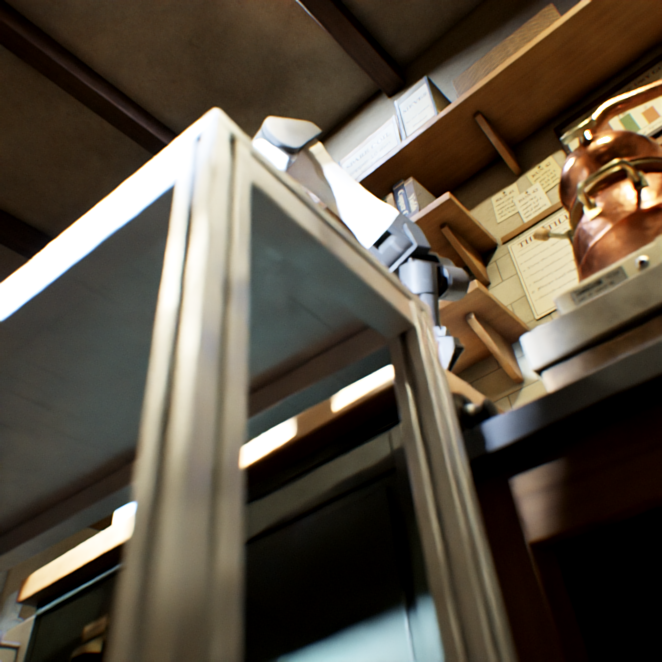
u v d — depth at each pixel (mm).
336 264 604
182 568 286
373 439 818
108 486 898
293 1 2265
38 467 890
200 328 378
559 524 609
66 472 905
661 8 1573
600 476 604
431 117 1787
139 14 2261
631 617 873
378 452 802
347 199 1034
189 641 272
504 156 1742
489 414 751
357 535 766
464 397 799
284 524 860
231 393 371
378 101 2485
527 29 1696
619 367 603
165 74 2421
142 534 312
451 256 1693
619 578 914
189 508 306
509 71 1655
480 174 1876
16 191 2746
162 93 2474
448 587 515
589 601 797
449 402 641
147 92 2467
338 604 739
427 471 584
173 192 532
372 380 817
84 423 824
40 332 697
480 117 1721
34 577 1172
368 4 2292
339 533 786
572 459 629
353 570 746
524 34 1694
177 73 2421
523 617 591
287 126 996
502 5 2215
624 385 591
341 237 630
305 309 701
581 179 1060
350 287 627
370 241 1054
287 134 980
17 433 828
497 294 1602
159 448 342
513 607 601
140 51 2353
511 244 1645
